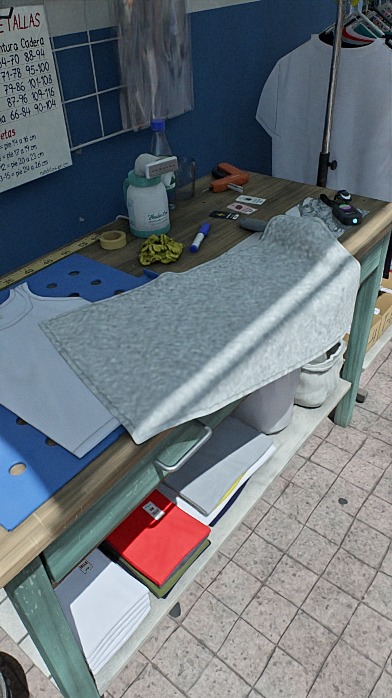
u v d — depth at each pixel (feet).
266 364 2.865
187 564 3.622
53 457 2.202
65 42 3.618
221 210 4.224
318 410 4.913
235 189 4.467
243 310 3.022
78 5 3.594
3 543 1.907
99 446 2.239
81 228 4.355
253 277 3.314
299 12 5.681
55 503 2.036
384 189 4.639
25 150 3.389
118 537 3.647
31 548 1.892
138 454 2.240
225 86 5.153
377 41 4.065
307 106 4.717
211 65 4.880
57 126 3.521
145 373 2.566
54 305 3.130
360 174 4.701
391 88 4.165
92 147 4.136
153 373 2.562
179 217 4.151
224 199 4.405
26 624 2.327
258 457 4.209
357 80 4.317
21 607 2.133
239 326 2.875
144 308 3.063
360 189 4.771
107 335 2.838
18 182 3.431
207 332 2.844
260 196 4.422
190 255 3.629
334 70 4.218
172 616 4.092
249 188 4.578
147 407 2.343
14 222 3.825
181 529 3.681
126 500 2.459
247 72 5.347
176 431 2.599
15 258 3.947
